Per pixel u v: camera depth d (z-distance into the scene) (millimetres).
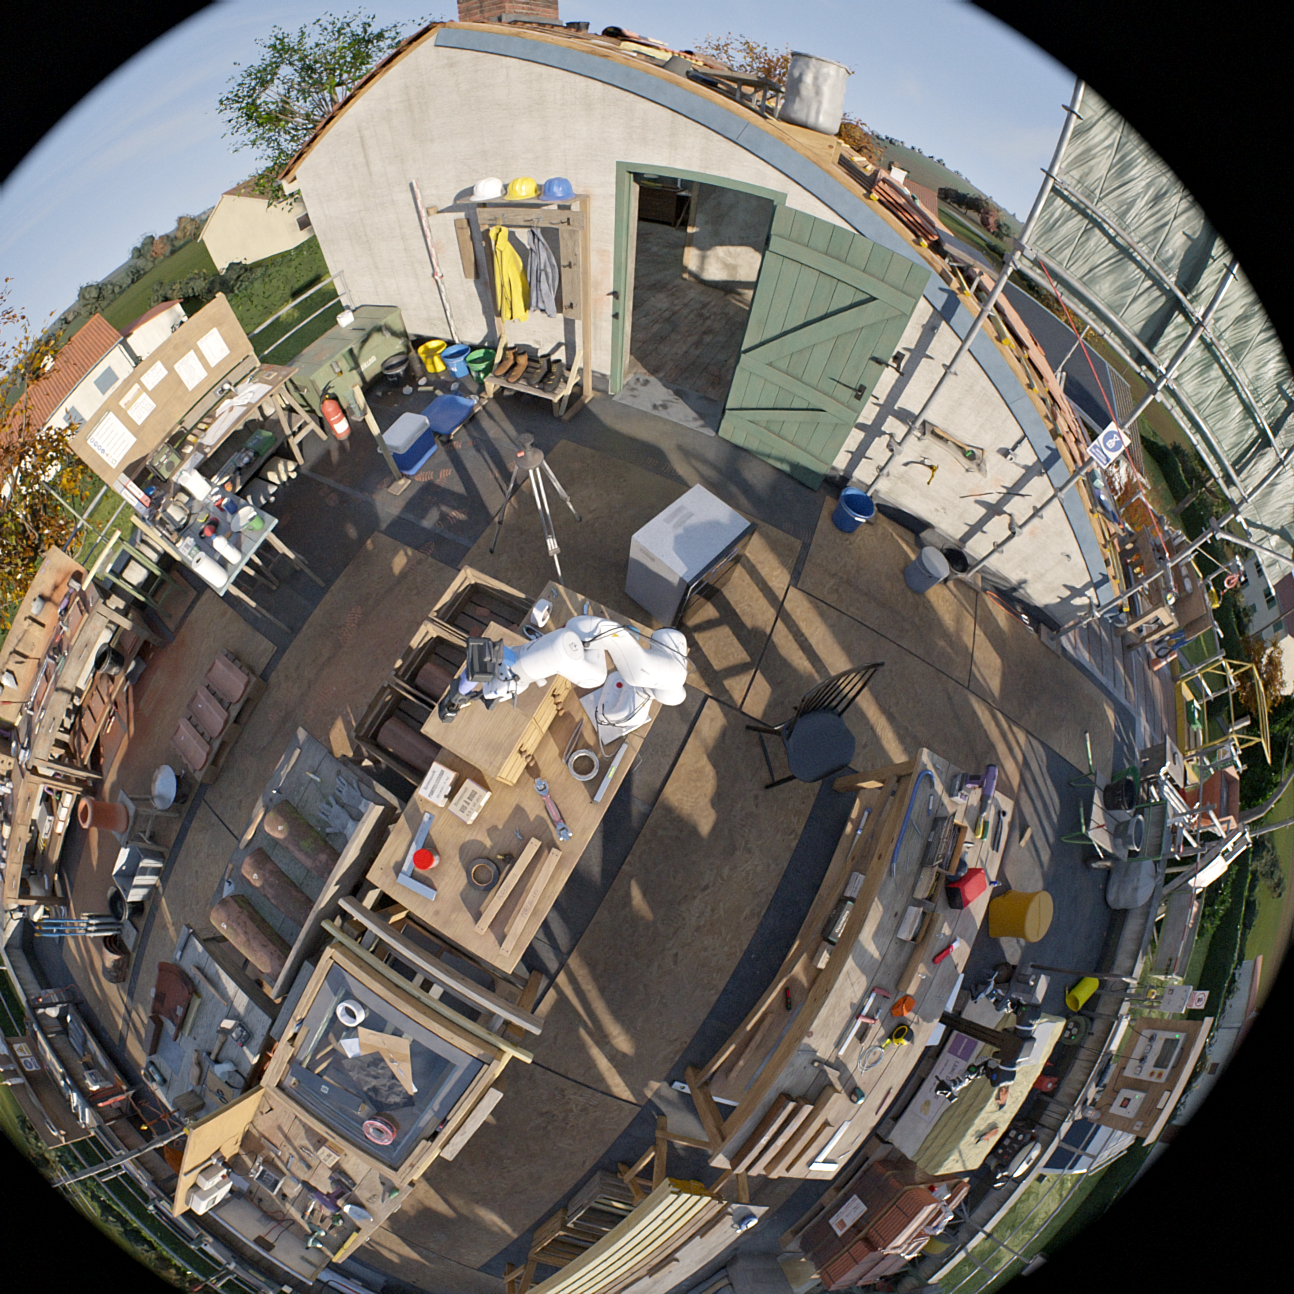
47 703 1661
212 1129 631
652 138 1414
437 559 2942
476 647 881
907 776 1696
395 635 2732
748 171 1417
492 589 2681
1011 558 2572
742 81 1034
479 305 3195
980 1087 1070
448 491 3163
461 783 1600
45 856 1745
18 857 1289
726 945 2074
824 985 1383
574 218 1997
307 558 2980
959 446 2165
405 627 2751
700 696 2593
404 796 2385
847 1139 966
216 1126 660
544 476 3184
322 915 1409
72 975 1497
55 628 1871
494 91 1236
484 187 1814
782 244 1708
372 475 3260
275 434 3132
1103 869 1809
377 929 1355
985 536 2612
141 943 1836
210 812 2276
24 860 1561
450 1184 1399
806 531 3029
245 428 3122
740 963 2039
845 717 2524
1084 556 1998
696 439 3351
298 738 1779
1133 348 738
